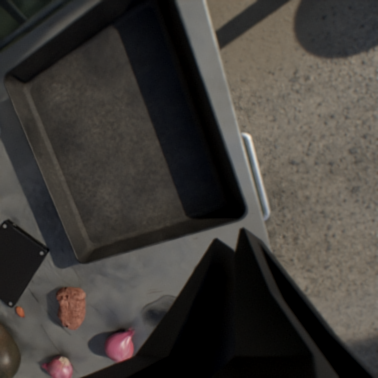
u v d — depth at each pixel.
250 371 0.057
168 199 0.374
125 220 0.404
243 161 0.333
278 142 0.995
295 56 0.920
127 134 0.373
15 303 0.518
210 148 0.335
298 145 0.975
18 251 0.480
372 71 0.860
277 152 1.003
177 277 0.400
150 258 0.408
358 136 0.910
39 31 0.388
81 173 0.412
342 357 0.074
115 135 0.380
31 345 0.547
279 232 1.063
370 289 0.999
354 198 0.953
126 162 0.383
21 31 0.550
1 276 0.510
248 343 0.068
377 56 0.848
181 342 0.090
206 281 0.101
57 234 0.460
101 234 0.425
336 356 0.075
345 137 0.923
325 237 1.011
